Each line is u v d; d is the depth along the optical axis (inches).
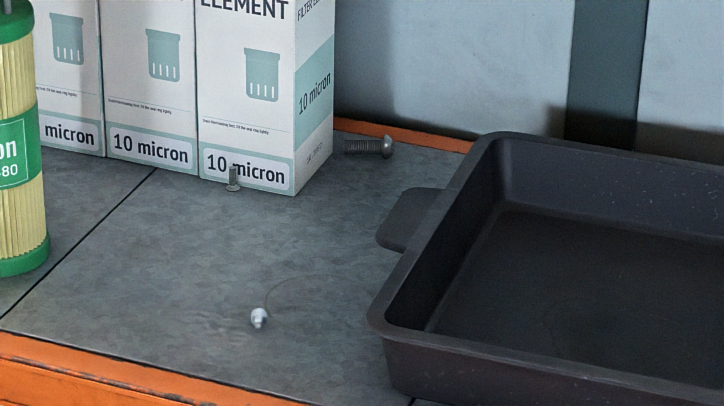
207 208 57.99
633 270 54.89
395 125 64.67
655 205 56.71
